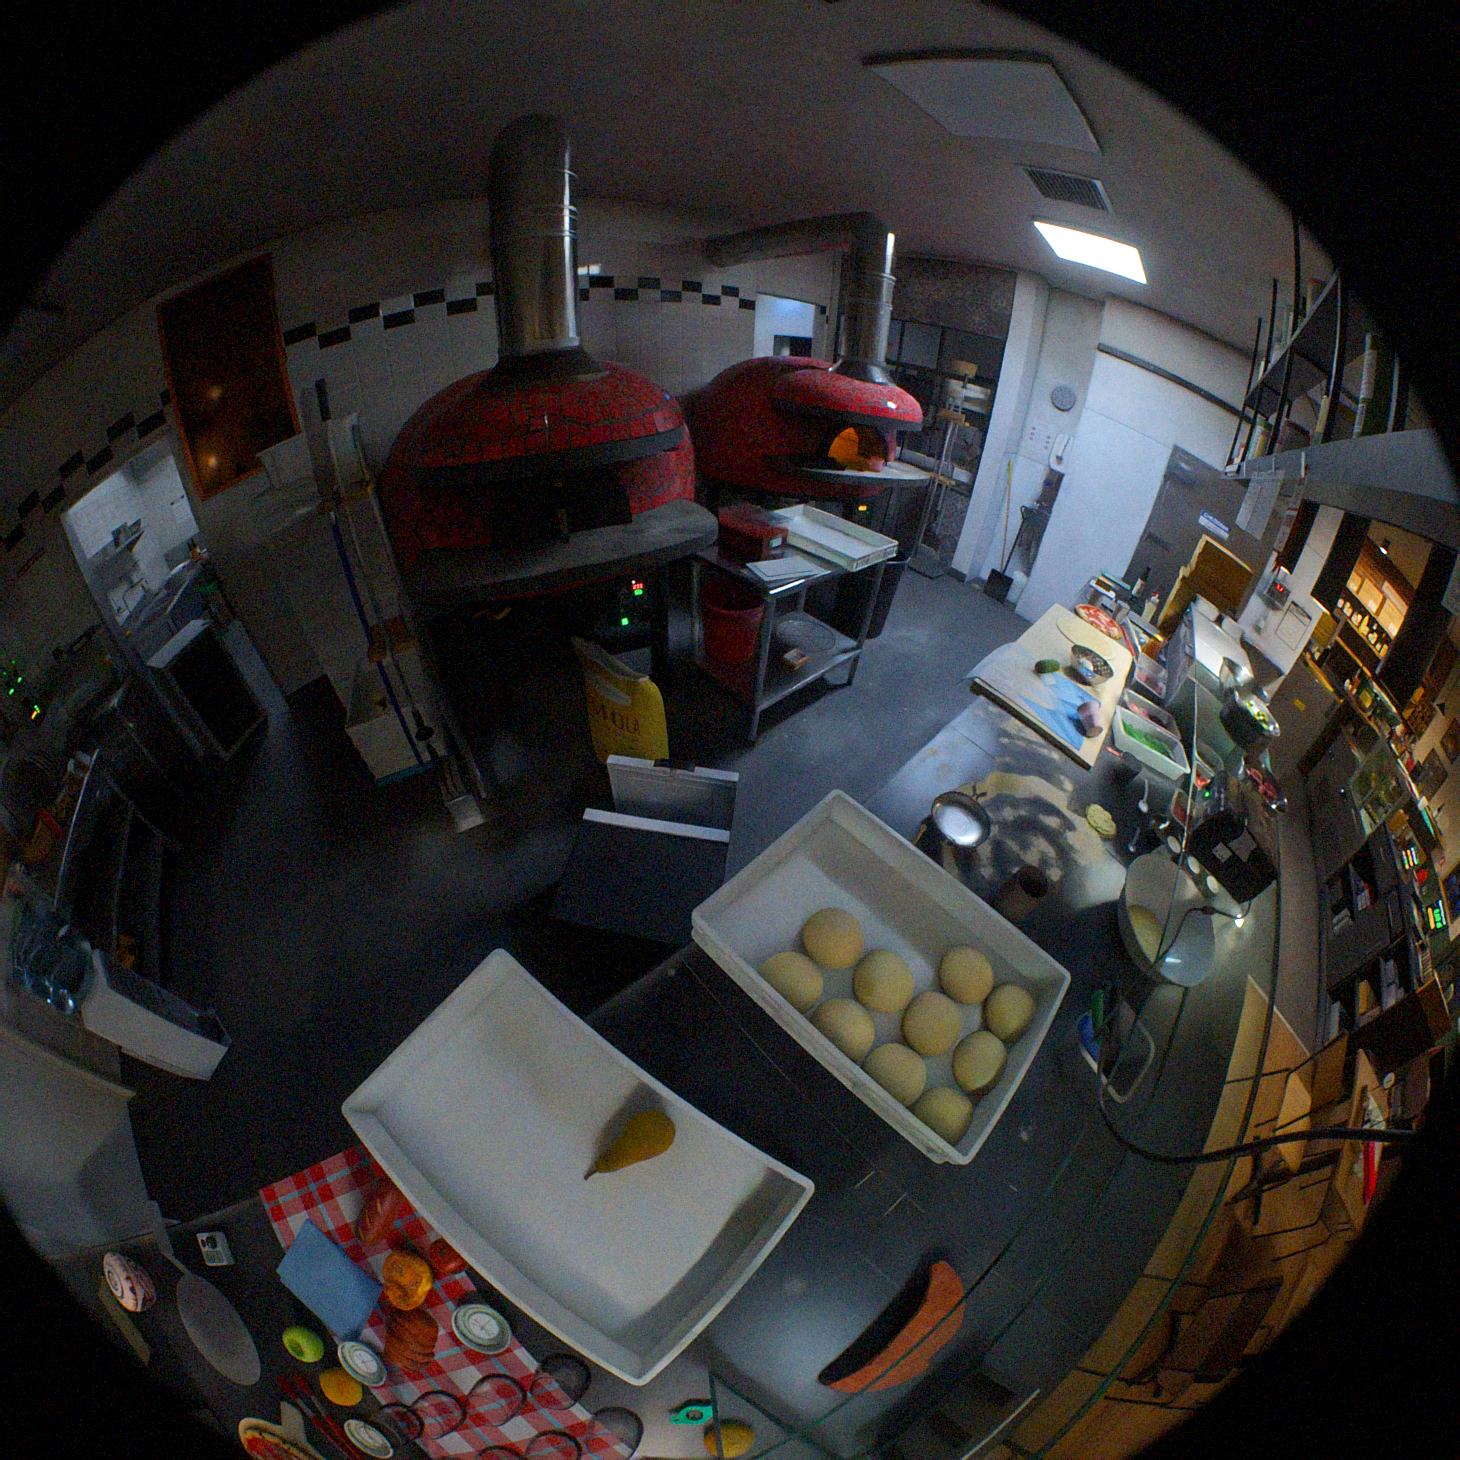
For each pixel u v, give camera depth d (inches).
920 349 197.27
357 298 54.07
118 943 43.84
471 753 85.30
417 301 63.48
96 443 27.95
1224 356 36.81
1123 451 81.88
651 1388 11.25
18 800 26.17
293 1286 10.83
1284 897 60.24
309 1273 12.14
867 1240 17.92
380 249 48.02
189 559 125.12
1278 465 15.05
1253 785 22.77
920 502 150.07
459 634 123.59
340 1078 48.98
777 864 35.40
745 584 70.38
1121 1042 22.49
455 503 57.80
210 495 59.20
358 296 53.85
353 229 39.94
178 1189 25.29
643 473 65.26
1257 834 16.66
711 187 59.89
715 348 117.65
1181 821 35.50
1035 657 55.69
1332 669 91.40
